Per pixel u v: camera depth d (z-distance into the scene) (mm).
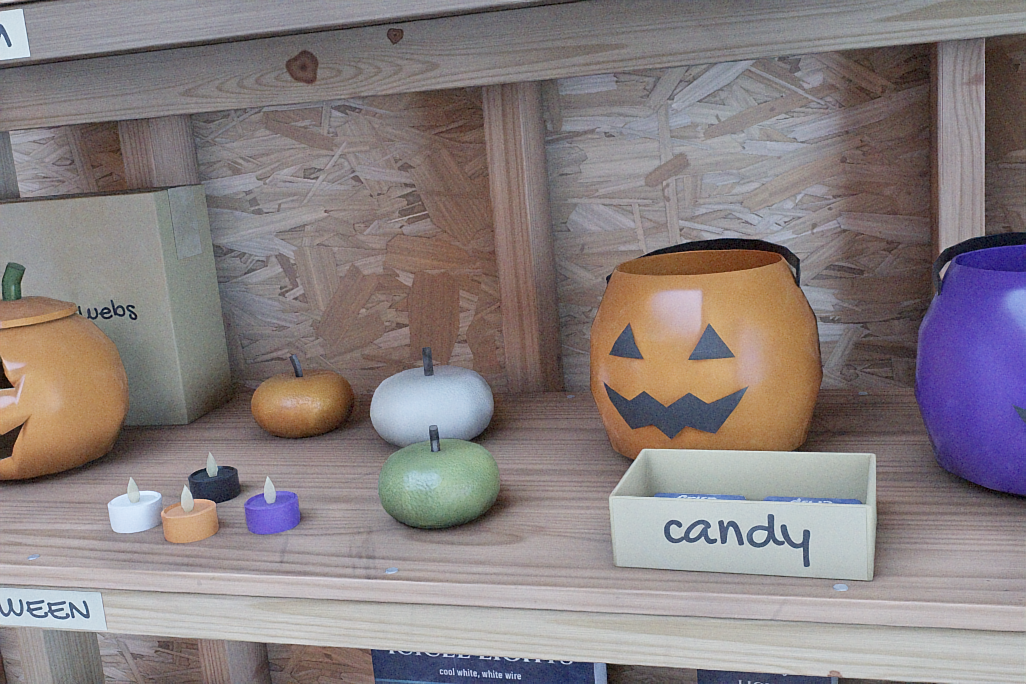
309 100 1069
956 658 601
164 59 1102
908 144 1049
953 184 963
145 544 783
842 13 921
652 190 1125
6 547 802
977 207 961
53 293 1103
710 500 646
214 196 1265
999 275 697
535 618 667
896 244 1071
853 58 1045
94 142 1293
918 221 1061
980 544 661
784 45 939
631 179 1129
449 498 742
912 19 907
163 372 1094
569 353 1188
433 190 1190
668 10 959
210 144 1252
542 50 996
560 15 985
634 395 804
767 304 788
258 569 720
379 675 1142
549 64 997
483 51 1011
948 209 968
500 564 694
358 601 699
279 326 1279
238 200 1258
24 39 677
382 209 1211
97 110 1136
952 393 717
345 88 1056
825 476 713
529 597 660
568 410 1032
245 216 1260
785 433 807
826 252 1091
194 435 1060
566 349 1188
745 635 632
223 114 1240
